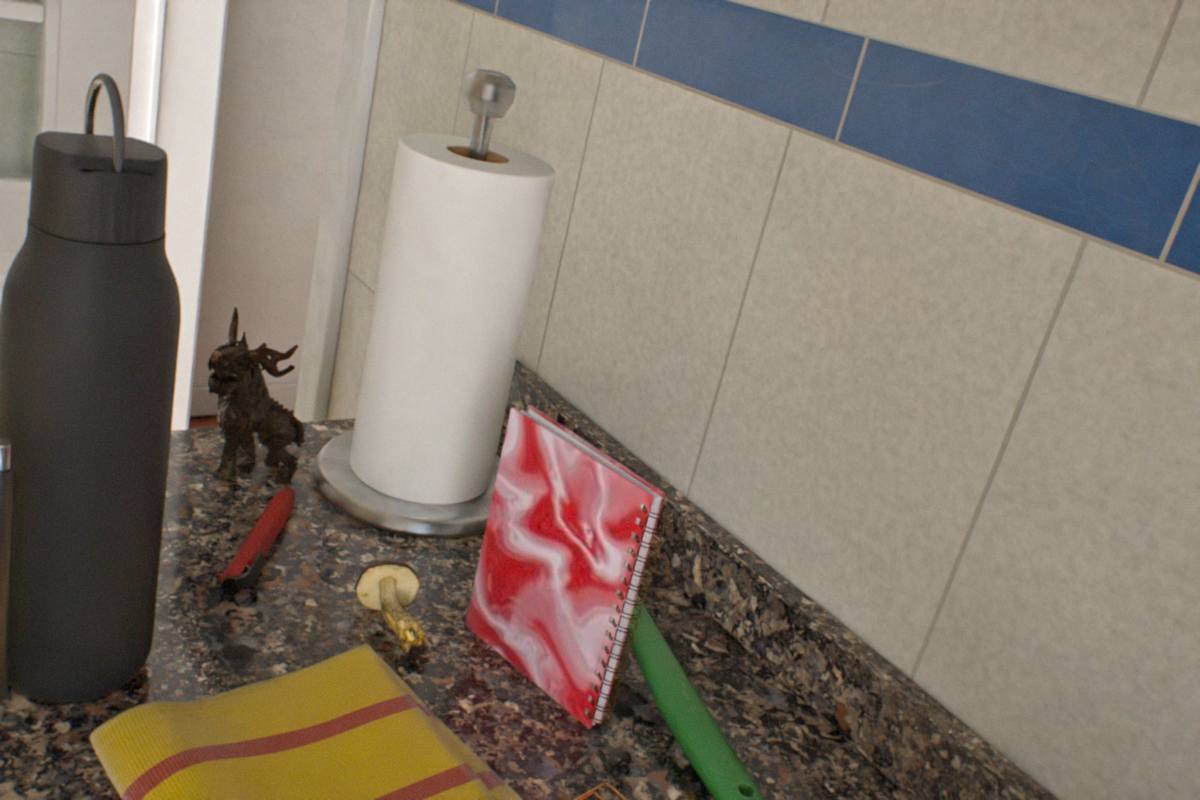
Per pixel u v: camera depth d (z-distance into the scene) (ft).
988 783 1.761
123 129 1.381
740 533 2.297
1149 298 1.586
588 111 2.668
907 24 1.906
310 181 8.551
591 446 1.835
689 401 2.411
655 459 2.514
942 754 1.831
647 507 1.724
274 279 8.728
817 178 2.086
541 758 1.785
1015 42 1.742
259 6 7.786
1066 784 1.722
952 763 1.815
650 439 2.526
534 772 1.752
